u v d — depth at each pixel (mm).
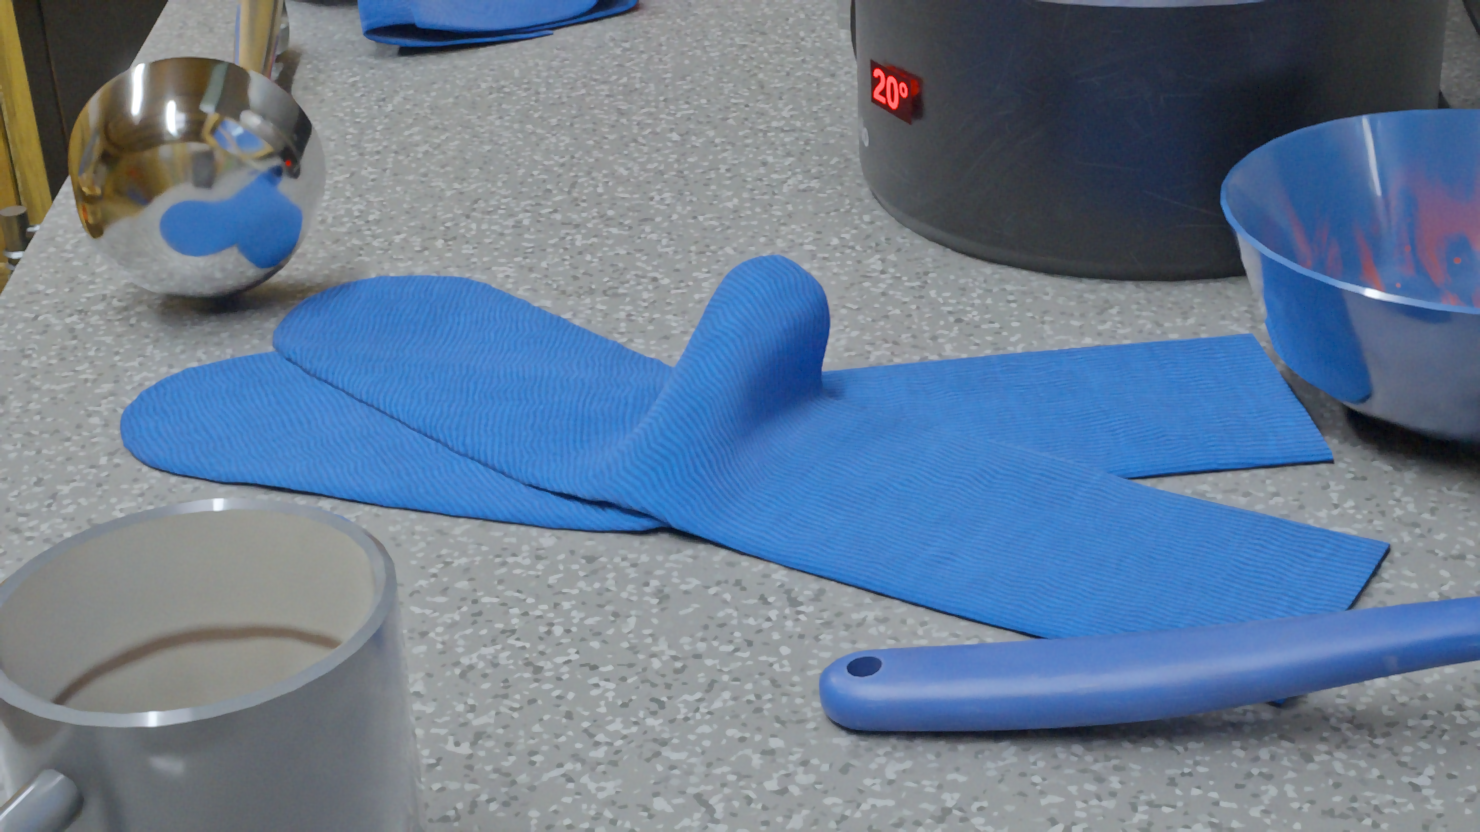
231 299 784
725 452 638
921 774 528
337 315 762
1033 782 523
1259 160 692
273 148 739
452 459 668
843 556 610
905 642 577
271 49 961
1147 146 736
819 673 566
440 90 966
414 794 450
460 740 548
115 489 668
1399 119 715
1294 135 703
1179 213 745
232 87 741
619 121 922
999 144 755
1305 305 623
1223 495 634
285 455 675
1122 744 534
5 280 2749
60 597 456
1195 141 734
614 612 596
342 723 419
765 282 666
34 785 406
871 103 809
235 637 480
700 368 645
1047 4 724
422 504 647
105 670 470
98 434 700
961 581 596
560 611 598
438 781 534
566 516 636
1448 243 719
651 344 737
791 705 555
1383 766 522
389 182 875
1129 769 526
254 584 474
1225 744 533
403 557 626
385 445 678
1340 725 537
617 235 818
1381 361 615
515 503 644
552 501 644
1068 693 527
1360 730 535
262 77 752
